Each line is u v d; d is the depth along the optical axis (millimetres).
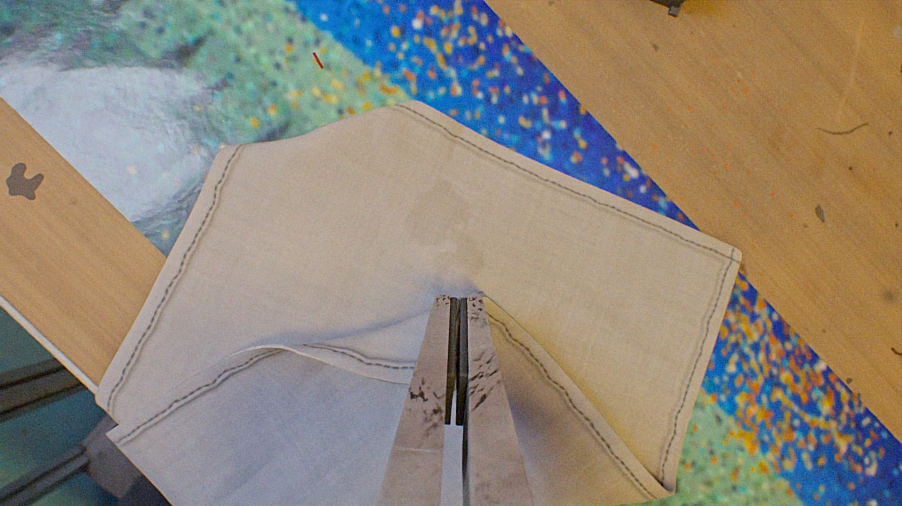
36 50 147
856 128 192
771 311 178
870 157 192
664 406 168
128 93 150
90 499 911
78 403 920
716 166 181
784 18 191
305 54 160
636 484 144
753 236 181
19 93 146
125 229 149
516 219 163
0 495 628
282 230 150
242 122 155
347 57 162
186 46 154
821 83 191
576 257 167
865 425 181
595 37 178
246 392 145
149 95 151
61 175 147
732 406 173
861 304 186
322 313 153
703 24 185
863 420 181
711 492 169
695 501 168
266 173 146
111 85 150
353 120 150
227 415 145
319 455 147
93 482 914
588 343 165
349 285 154
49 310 144
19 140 146
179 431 143
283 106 157
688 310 172
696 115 182
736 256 176
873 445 180
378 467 146
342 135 148
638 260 170
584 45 177
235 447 145
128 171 149
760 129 185
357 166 150
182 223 150
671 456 165
